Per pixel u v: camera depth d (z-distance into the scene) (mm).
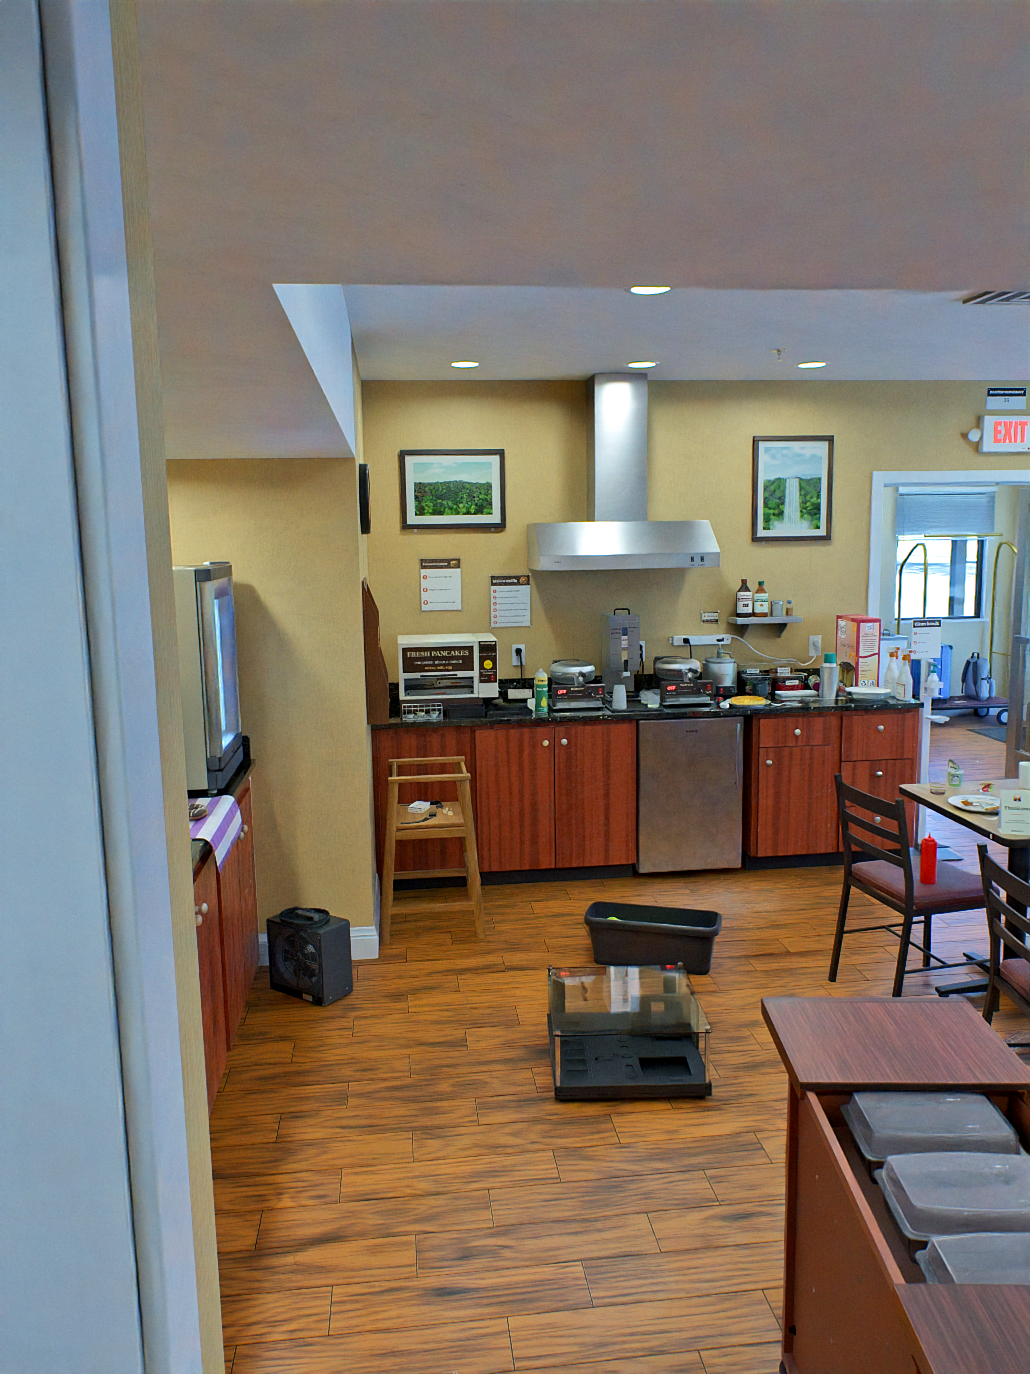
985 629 9427
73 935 465
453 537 5443
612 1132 3014
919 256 1169
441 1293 2386
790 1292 2072
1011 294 3476
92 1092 476
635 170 874
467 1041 3570
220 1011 3212
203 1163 665
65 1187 481
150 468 583
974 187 934
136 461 496
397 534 5406
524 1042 3556
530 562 5401
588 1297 2366
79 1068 474
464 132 785
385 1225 2625
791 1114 2017
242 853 3756
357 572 4067
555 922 4646
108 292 456
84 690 450
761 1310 2318
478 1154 2919
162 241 1059
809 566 5699
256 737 4112
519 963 4210
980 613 9461
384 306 3586
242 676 4071
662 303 3615
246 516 3986
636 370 5110
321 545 4036
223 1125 3085
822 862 5351
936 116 770
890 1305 1474
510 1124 3064
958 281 1292
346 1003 3876
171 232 1028
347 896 4250
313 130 776
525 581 5518
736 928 4539
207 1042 2989
